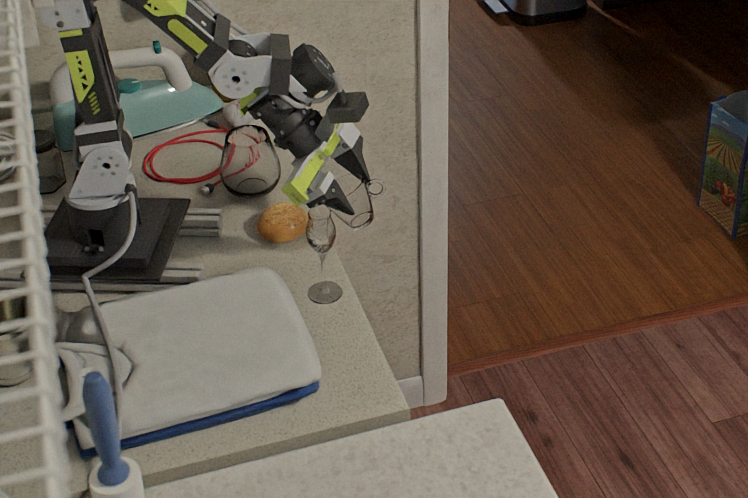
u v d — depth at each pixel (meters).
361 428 1.340
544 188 3.371
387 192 2.293
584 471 2.448
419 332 2.517
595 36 4.221
